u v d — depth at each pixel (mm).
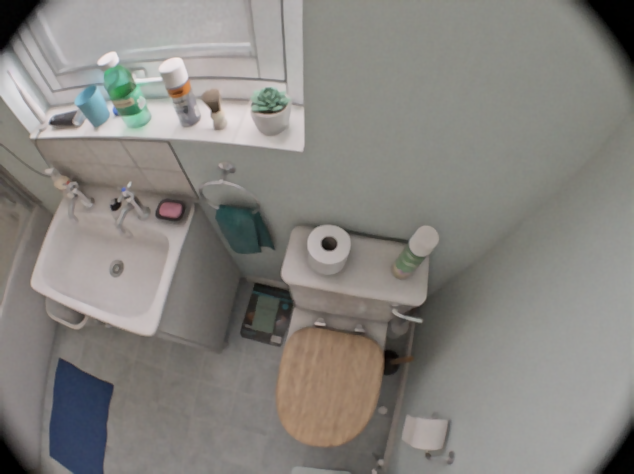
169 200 933
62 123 676
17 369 1149
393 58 410
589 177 450
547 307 549
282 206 909
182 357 1558
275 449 1389
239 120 676
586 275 438
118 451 1314
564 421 381
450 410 887
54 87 671
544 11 249
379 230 932
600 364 343
